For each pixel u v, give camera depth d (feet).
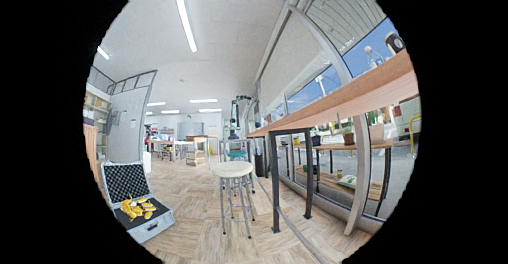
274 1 2.461
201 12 2.626
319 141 3.493
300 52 2.767
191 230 1.230
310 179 1.943
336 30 3.268
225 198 3.217
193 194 3.182
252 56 6.214
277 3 2.549
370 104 0.490
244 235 1.358
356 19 1.878
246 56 6.174
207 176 5.706
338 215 1.162
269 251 0.829
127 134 3.488
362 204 0.693
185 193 3.110
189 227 1.315
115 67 2.468
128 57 2.739
